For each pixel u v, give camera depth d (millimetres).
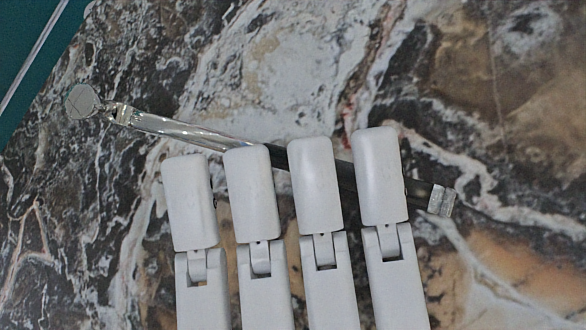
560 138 189
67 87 330
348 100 233
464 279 197
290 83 250
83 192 306
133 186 287
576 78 190
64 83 333
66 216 310
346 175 206
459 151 206
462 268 198
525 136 195
